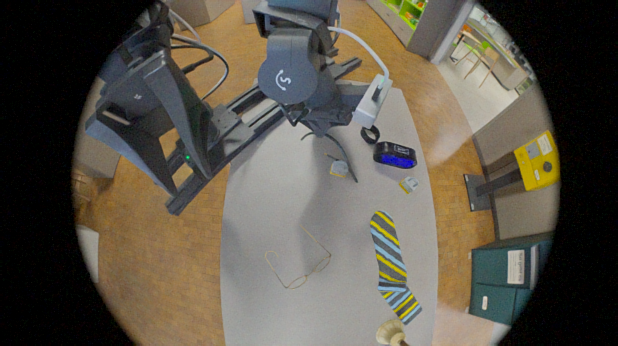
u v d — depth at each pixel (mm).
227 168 1237
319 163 470
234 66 1671
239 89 1526
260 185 439
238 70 1641
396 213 438
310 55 132
